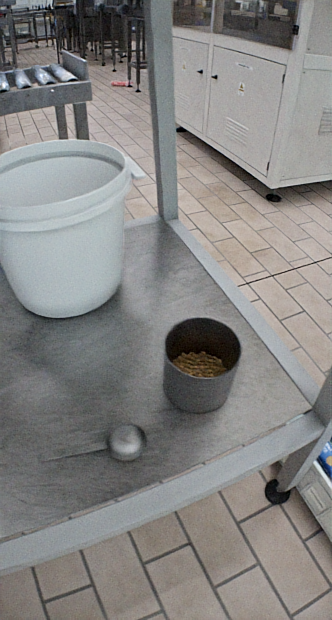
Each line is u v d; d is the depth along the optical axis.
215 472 0.477
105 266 0.625
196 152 2.380
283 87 1.430
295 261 1.554
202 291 0.728
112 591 0.686
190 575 0.720
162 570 0.726
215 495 0.861
